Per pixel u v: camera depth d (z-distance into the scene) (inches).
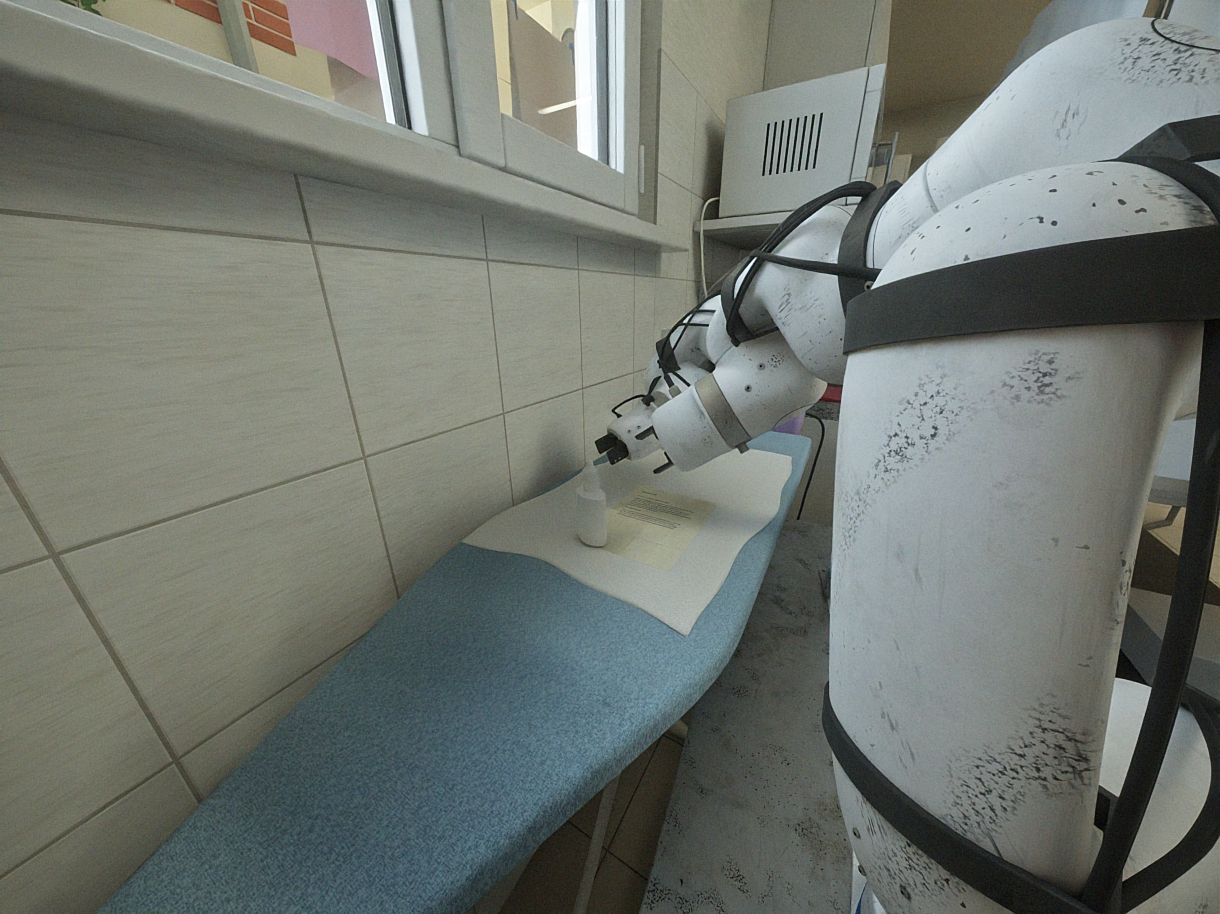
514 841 8.74
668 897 12.69
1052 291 3.58
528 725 10.97
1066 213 3.71
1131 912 4.95
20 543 9.85
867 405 5.18
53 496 10.14
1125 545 3.65
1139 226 3.50
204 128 9.62
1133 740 6.20
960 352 4.14
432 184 14.44
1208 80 5.17
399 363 17.23
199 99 9.25
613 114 29.81
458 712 11.33
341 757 10.23
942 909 5.04
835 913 12.34
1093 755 4.01
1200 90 5.18
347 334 15.29
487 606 15.25
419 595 15.84
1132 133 5.52
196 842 8.63
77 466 10.38
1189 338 3.47
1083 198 3.71
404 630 14.16
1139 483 3.57
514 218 20.36
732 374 14.47
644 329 36.04
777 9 49.51
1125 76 5.57
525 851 8.93
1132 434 3.50
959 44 97.52
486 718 11.16
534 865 34.84
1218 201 3.44
